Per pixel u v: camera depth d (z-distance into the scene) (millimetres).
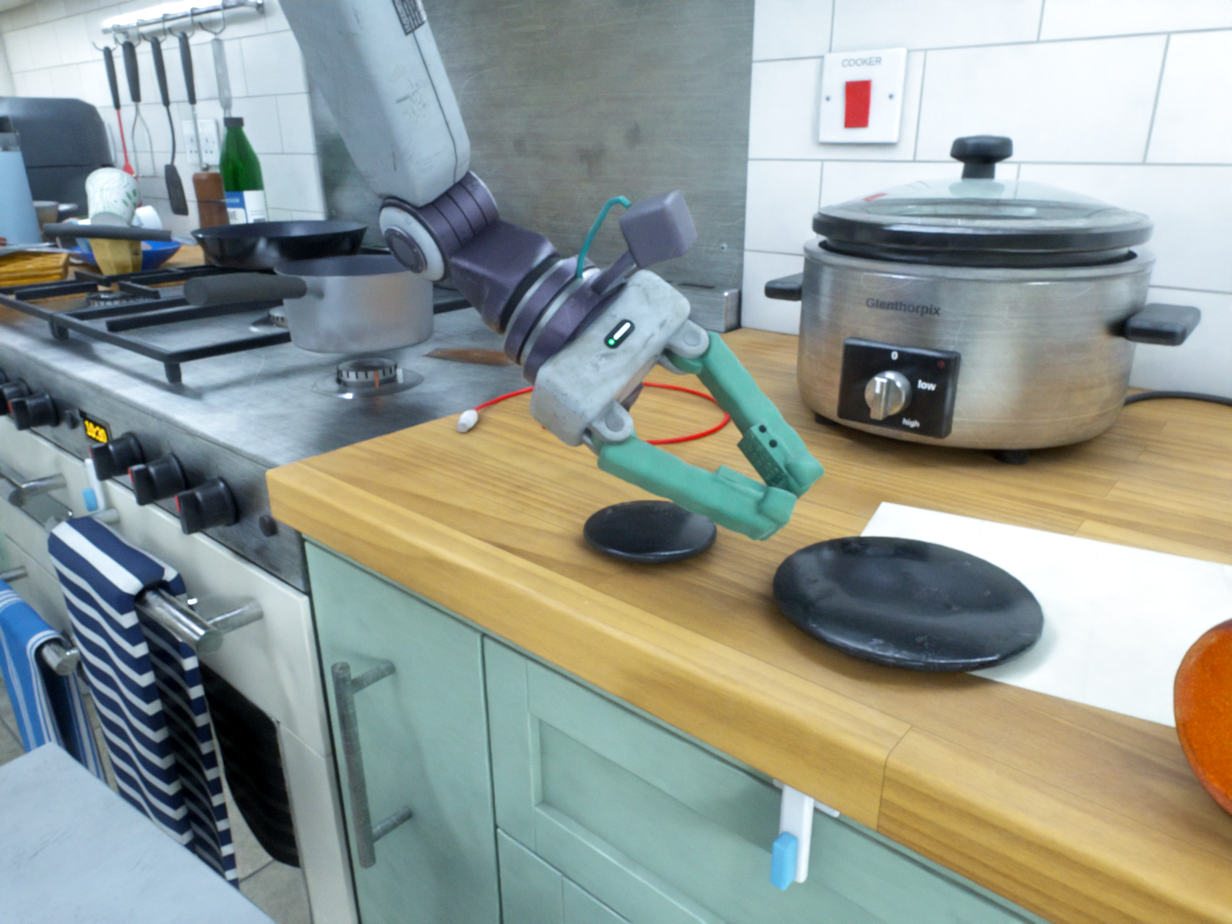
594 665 419
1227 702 280
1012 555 471
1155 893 267
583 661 424
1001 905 333
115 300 1171
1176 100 701
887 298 582
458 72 1242
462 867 614
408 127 376
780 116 930
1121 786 305
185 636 674
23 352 970
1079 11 728
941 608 394
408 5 354
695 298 1033
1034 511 526
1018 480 572
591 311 407
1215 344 729
